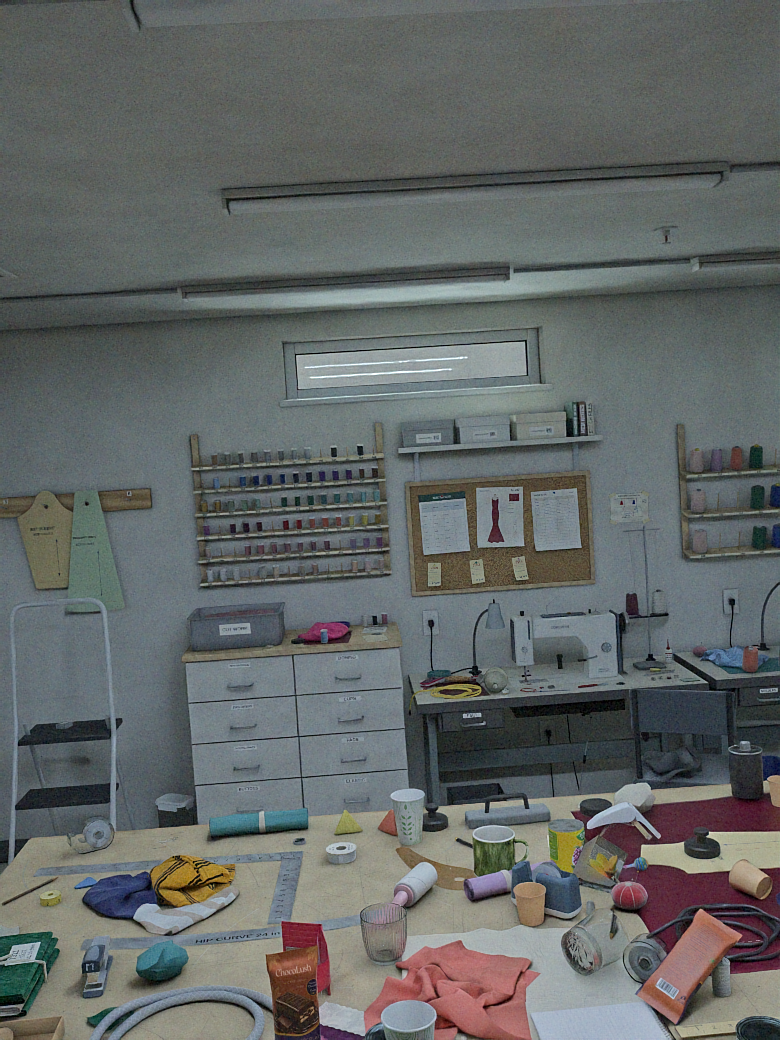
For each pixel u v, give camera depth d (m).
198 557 4.730
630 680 4.354
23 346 4.632
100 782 4.781
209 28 1.488
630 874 2.140
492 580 4.783
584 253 3.588
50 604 4.262
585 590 4.817
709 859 2.186
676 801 2.540
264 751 4.317
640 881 2.104
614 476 4.787
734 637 4.863
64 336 4.637
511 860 2.154
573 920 1.957
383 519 4.736
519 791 4.869
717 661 4.530
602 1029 1.569
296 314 4.674
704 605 4.846
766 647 4.785
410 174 2.375
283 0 1.313
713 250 3.699
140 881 2.216
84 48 1.531
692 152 2.341
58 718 4.753
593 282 4.309
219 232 2.866
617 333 4.742
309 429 4.712
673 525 4.814
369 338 4.820
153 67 1.623
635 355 4.752
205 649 4.353
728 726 3.777
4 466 4.664
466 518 4.756
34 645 4.725
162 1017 1.711
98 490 4.690
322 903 2.099
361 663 4.310
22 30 1.454
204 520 4.719
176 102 1.791
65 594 4.715
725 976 1.663
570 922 1.950
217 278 3.616
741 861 2.032
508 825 2.454
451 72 1.730
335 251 3.255
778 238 3.537
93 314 4.304
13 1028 1.674
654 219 3.074
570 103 1.935
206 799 4.321
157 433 4.684
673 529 4.815
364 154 2.187
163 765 4.788
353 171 2.317
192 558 4.729
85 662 4.740
